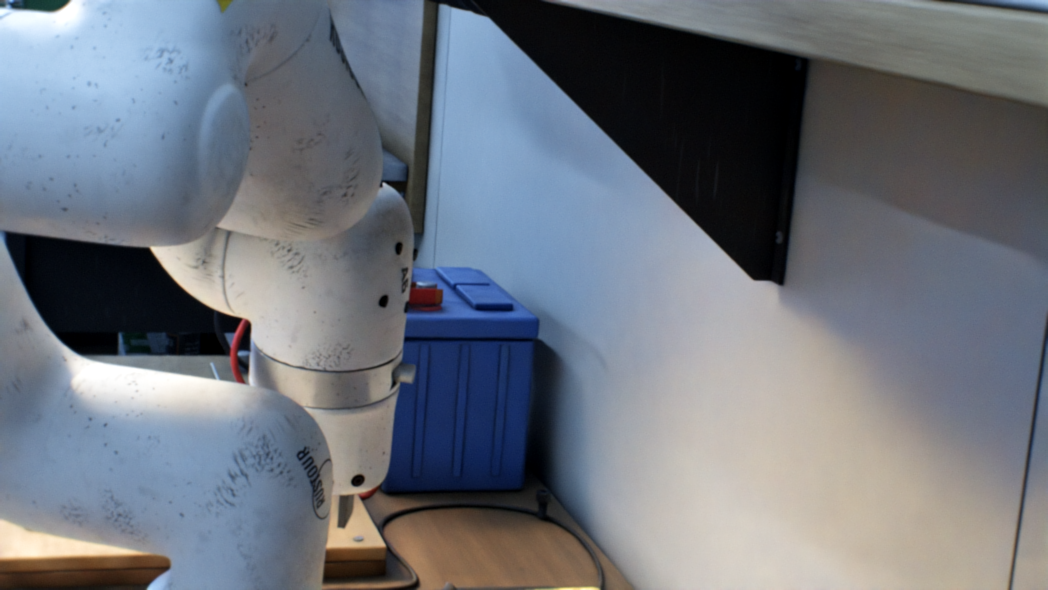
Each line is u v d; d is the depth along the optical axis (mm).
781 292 1086
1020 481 825
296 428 728
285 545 722
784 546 1076
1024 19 376
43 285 2831
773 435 1094
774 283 1096
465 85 1864
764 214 1080
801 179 1060
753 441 1124
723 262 1176
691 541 1224
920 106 922
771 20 502
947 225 893
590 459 1441
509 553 1357
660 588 1281
